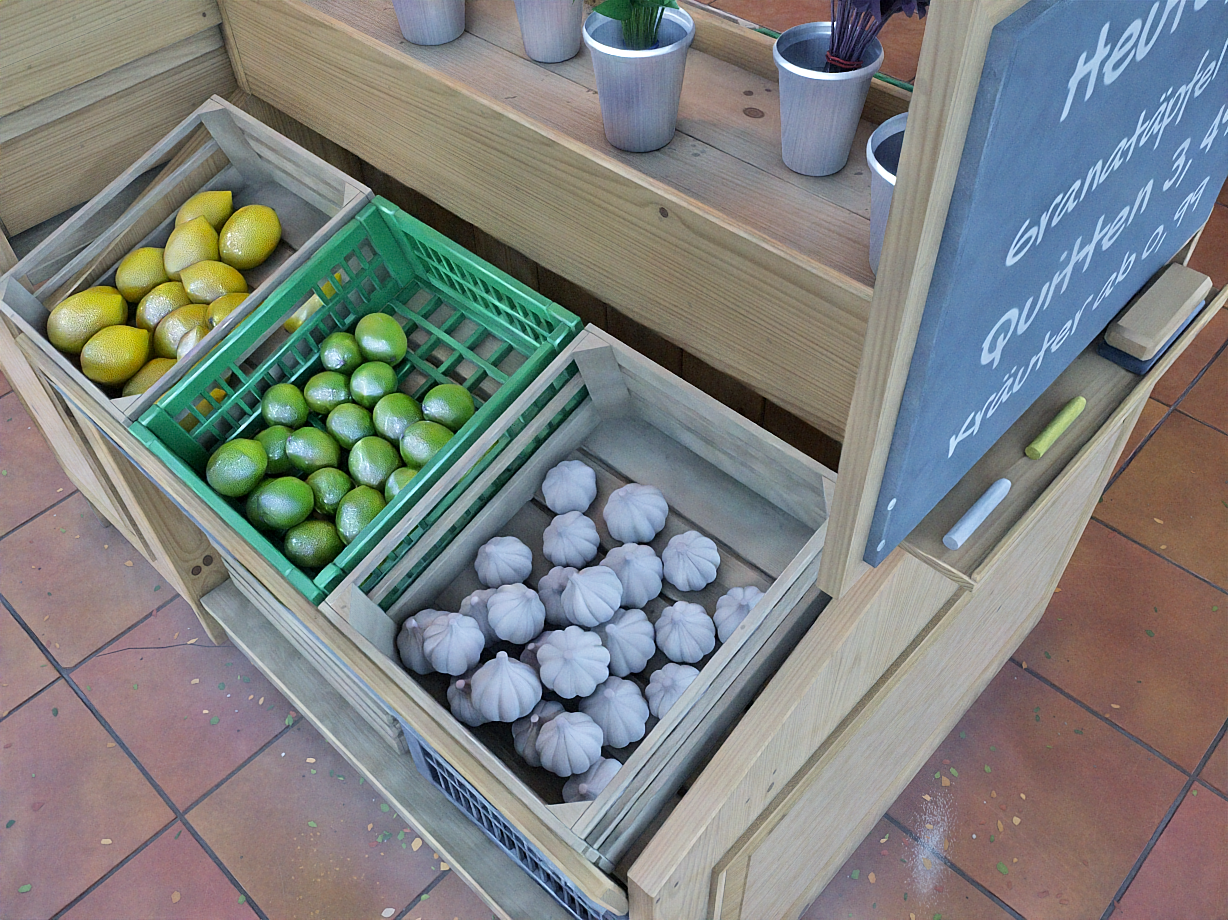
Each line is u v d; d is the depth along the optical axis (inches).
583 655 32.34
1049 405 32.24
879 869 56.07
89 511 73.97
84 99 44.44
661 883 29.99
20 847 58.31
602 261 36.81
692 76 39.74
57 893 56.59
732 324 33.80
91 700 64.18
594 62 34.66
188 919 55.48
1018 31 16.89
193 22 45.61
